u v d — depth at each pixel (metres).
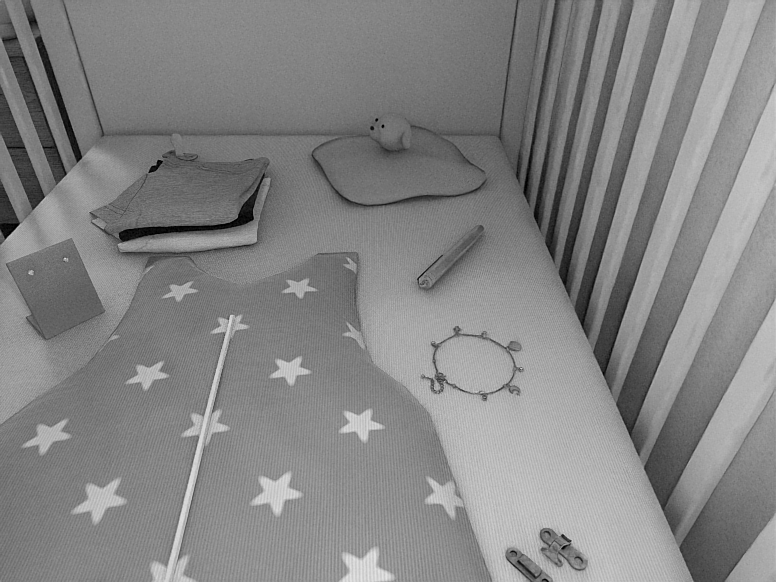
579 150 0.569
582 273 0.578
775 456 0.377
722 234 0.334
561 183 0.804
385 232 0.604
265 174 0.709
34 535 0.313
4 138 1.254
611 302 0.636
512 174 0.728
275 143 0.784
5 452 0.360
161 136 0.804
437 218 0.628
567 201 0.604
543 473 0.372
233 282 0.532
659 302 0.529
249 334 0.440
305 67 0.787
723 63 0.332
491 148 0.778
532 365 0.450
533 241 0.593
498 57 0.784
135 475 0.340
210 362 0.416
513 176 0.724
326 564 0.301
